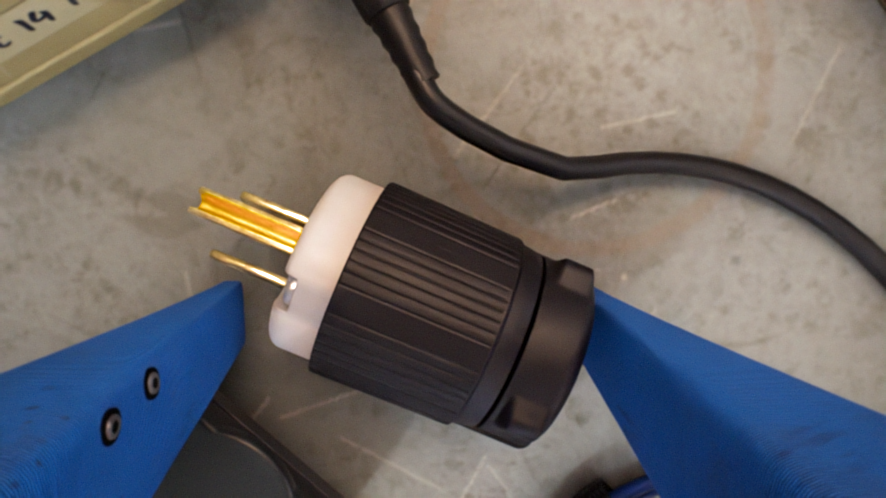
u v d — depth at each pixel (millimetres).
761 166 129
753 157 129
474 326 96
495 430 106
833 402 71
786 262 131
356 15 128
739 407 69
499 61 128
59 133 132
